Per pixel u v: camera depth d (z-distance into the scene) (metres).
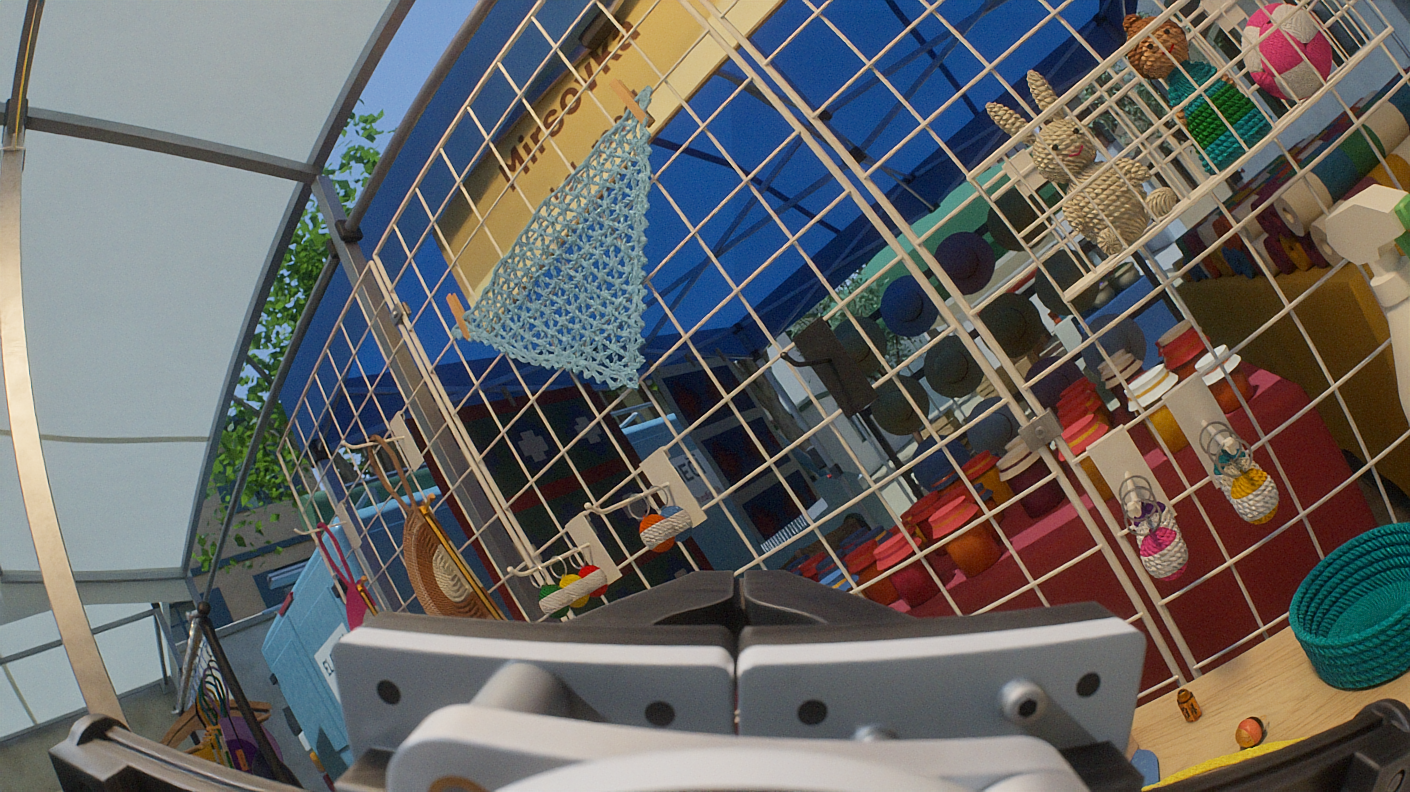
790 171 3.257
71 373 1.136
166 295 1.168
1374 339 0.832
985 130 3.298
